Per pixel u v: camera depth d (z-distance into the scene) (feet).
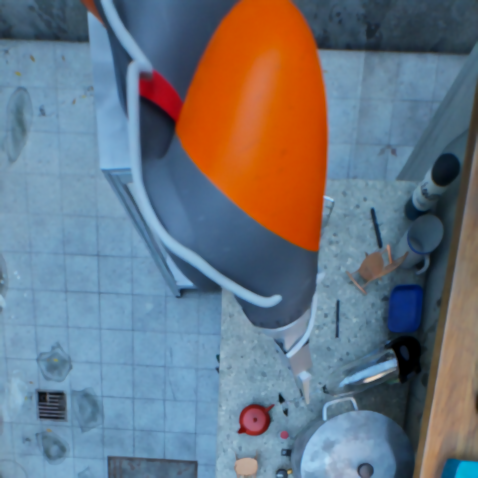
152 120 0.779
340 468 1.807
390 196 2.356
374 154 4.685
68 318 5.251
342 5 3.994
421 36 4.260
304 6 4.024
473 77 2.046
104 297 5.172
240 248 0.750
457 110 2.197
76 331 5.286
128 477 5.736
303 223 0.752
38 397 5.519
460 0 3.888
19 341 5.345
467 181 1.226
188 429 5.537
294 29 0.521
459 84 2.192
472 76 2.056
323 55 4.480
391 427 1.799
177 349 5.290
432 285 2.382
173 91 0.778
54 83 4.641
